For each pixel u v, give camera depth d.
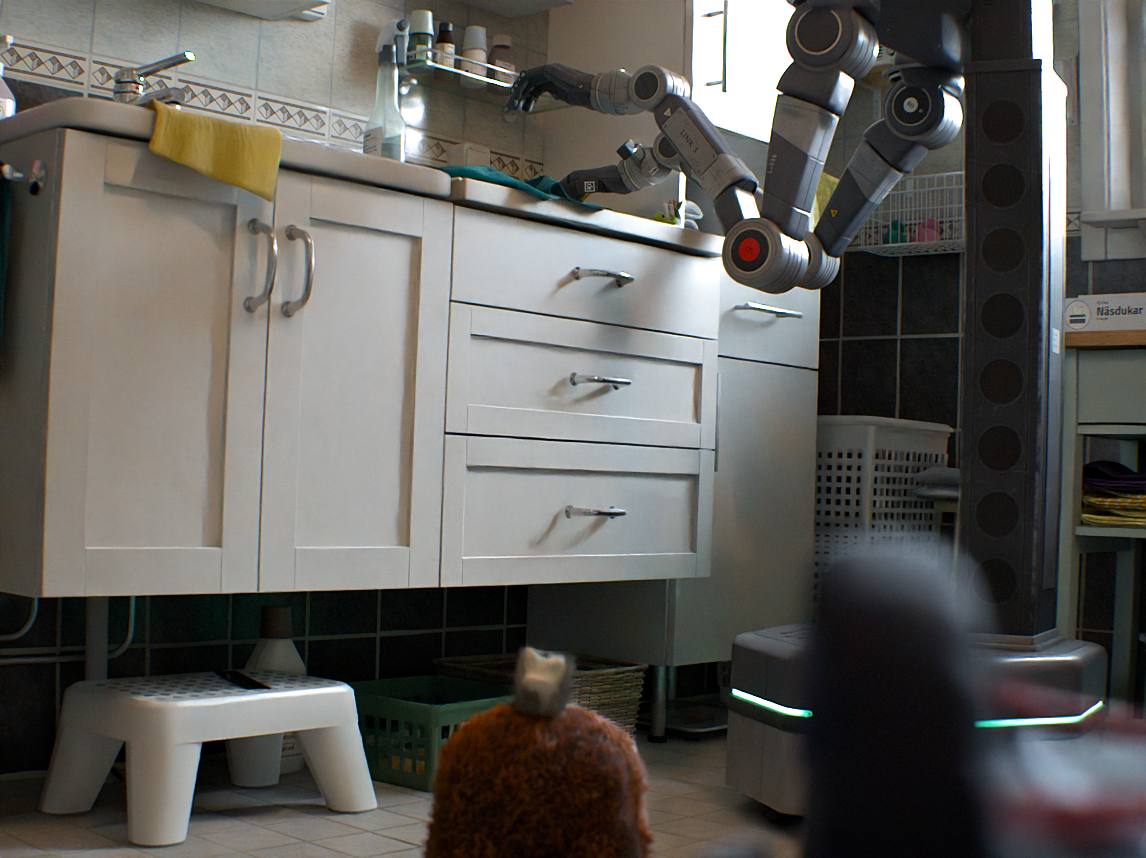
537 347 2.270
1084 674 1.952
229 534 1.862
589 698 2.517
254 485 1.889
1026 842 0.185
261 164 1.848
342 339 2.000
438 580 2.119
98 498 1.734
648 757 2.563
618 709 2.569
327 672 2.546
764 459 2.850
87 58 2.190
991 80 2.045
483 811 1.191
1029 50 2.034
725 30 2.687
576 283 2.319
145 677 2.028
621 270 2.395
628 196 2.767
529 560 2.251
